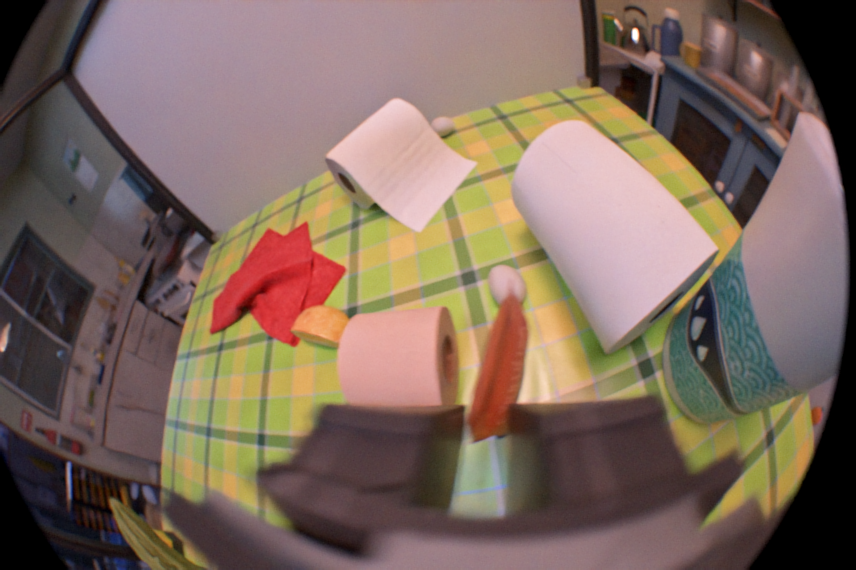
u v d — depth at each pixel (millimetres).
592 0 308
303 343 409
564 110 476
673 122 565
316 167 674
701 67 358
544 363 265
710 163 492
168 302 1106
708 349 118
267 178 673
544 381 255
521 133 481
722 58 254
